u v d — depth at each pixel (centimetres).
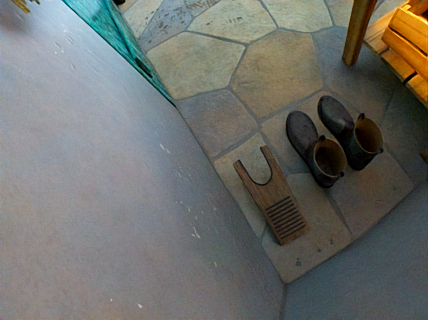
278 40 95.1
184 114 100.3
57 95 22.7
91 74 35.6
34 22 25.0
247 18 102.9
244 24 102.4
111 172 25.3
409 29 53.9
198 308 23.0
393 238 45.0
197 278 27.6
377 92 77.2
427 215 41.3
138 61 79.2
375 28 67.5
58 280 11.2
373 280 34.2
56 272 11.5
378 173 71.7
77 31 39.9
